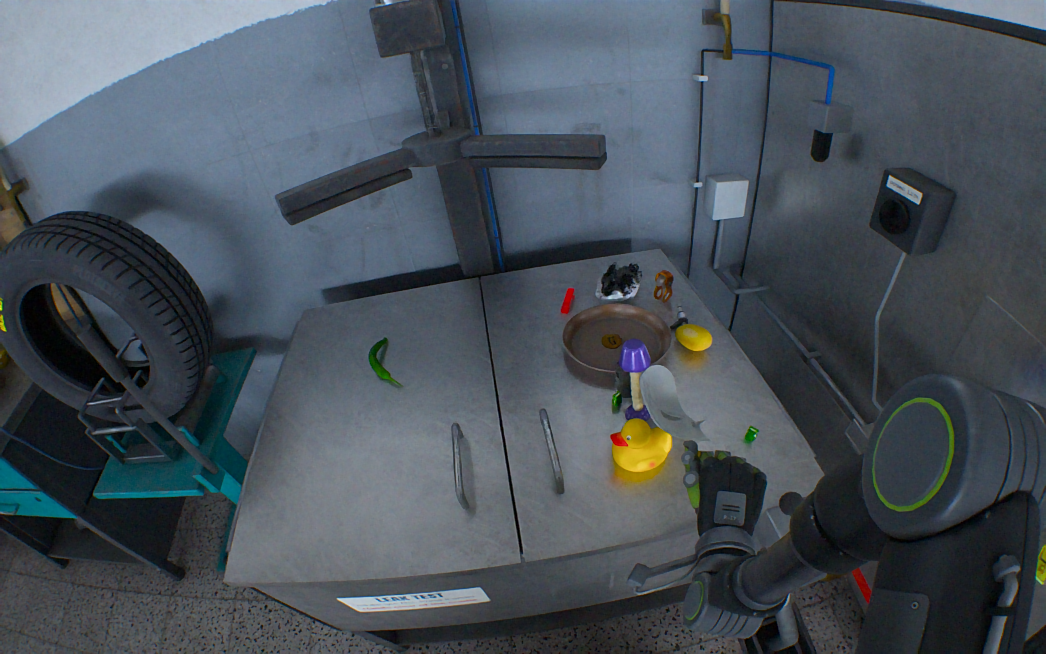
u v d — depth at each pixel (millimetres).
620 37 869
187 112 833
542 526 602
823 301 974
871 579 832
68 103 724
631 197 1155
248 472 723
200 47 742
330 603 658
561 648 1035
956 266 565
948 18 401
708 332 807
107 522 1009
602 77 932
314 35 785
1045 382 404
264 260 1134
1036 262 402
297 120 906
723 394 741
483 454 714
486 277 1126
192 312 824
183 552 1333
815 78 777
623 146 1055
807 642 908
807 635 923
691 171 1118
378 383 873
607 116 999
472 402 806
